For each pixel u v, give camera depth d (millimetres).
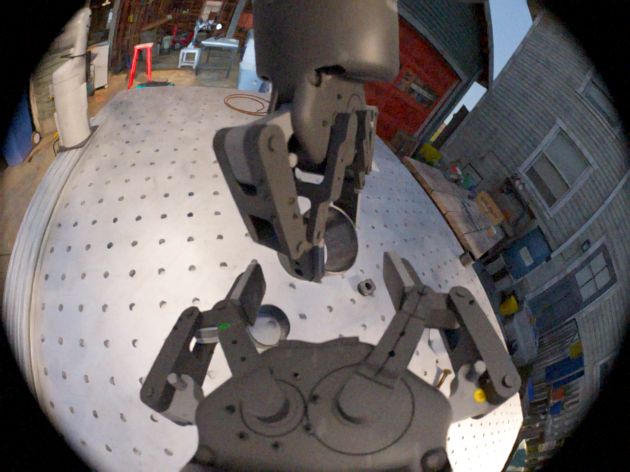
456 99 2788
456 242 688
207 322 85
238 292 101
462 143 3253
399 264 106
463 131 3166
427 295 79
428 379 297
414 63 2144
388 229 518
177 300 226
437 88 2629
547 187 2043
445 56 1908
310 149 83
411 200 694
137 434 86
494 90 2263
